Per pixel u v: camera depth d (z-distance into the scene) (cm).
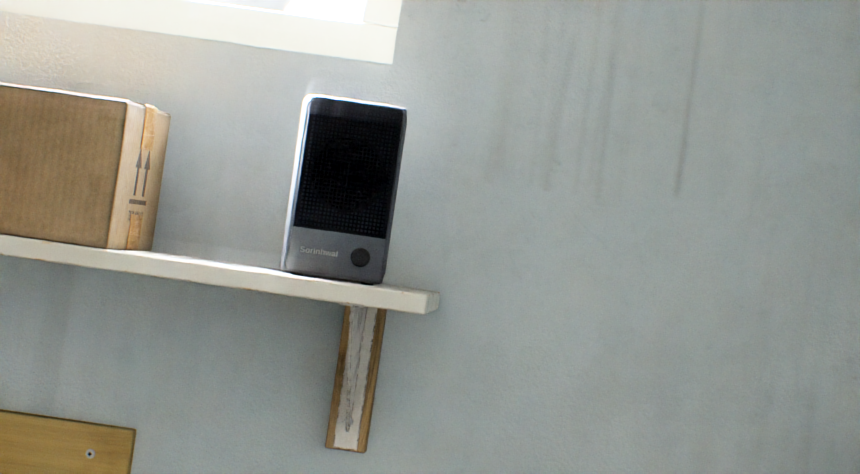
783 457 247.1
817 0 247.2
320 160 232.4
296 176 231.9
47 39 251.6
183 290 250.6
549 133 248.6
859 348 246.7
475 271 248.9
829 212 247.0
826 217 247.0
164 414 250.6
